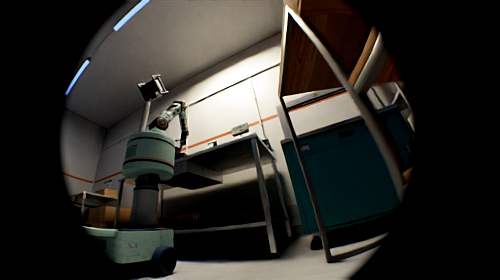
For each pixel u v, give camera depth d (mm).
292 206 1643
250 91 2577
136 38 2570
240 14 2496
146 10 2194
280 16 2576
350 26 641
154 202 938
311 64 836
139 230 706
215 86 3036
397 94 1182
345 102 1820
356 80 299
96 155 4193
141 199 894
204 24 2574
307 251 877
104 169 3843
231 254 1153
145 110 1338
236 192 1993
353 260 519
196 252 1394
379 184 838
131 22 2301
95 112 4001
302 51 760
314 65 843
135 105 4049
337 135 1083
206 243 1887
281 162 1892
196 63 3247
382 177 843
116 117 4336
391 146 245
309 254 800
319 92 1532
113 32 2357
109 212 1849
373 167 888
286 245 1200
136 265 621
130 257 606
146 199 905
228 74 3008
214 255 1179
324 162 1037
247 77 2706
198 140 2659
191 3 2244
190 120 2962
